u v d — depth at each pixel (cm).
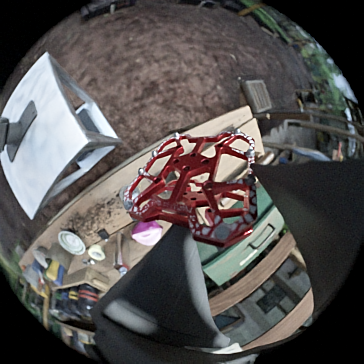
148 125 94.1
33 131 13.8
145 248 35.0
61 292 20.5
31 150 15.0
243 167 28.6
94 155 73.7
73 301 16.9
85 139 21.2
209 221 7.2
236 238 5.1
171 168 9.4
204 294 5.1
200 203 9.6
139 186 28.6
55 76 12.2
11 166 11.1
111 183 26.1
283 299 91.7
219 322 102.4
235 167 27.6
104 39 45.2
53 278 13.1
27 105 9.1
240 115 31.7
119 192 27.3
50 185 20.1
